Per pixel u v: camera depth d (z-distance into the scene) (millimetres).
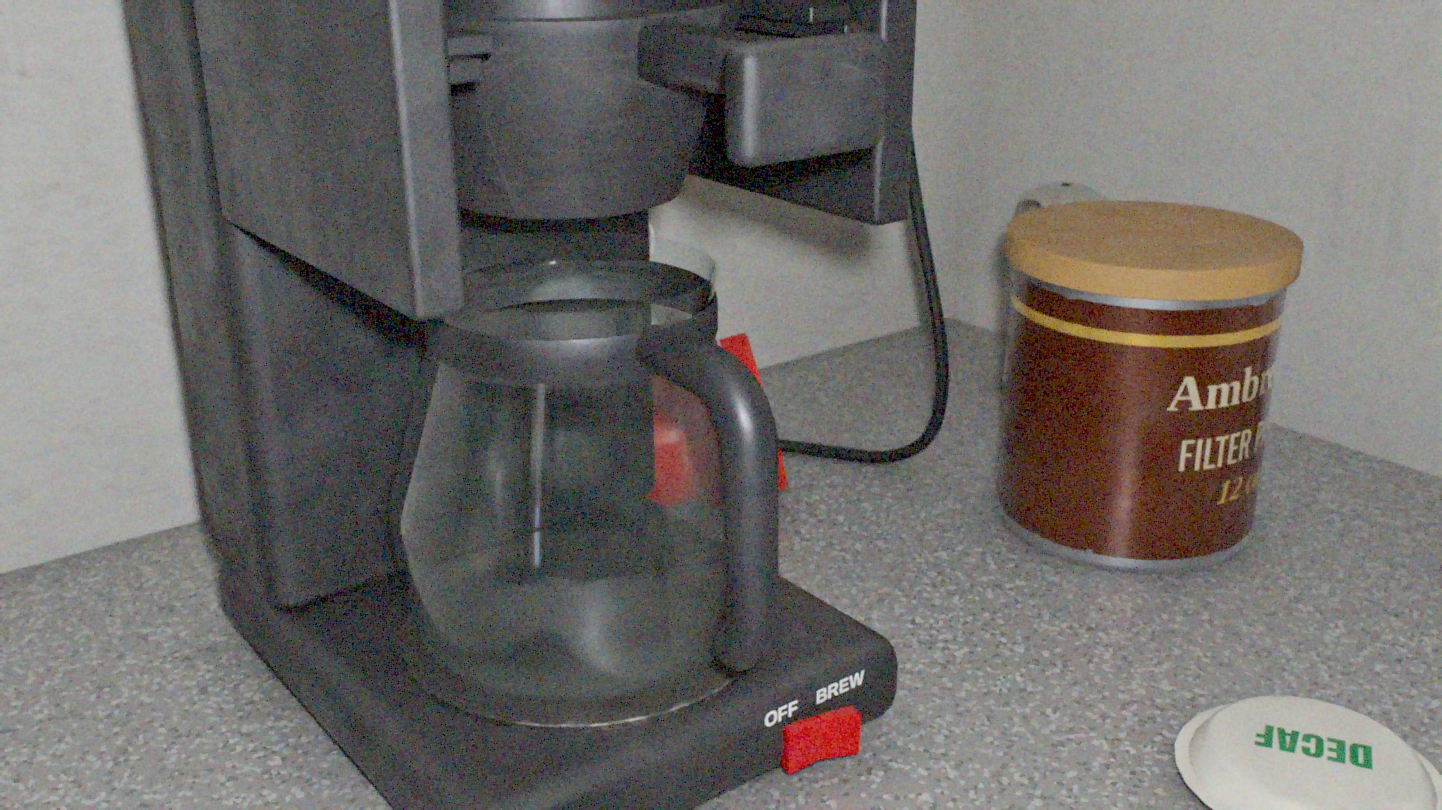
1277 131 851
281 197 448
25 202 651
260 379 529
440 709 501
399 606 571
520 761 472
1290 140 845
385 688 514
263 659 613
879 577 679
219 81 470
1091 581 675
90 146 662
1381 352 829
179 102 509
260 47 434
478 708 496
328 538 564
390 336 556
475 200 462
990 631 632
